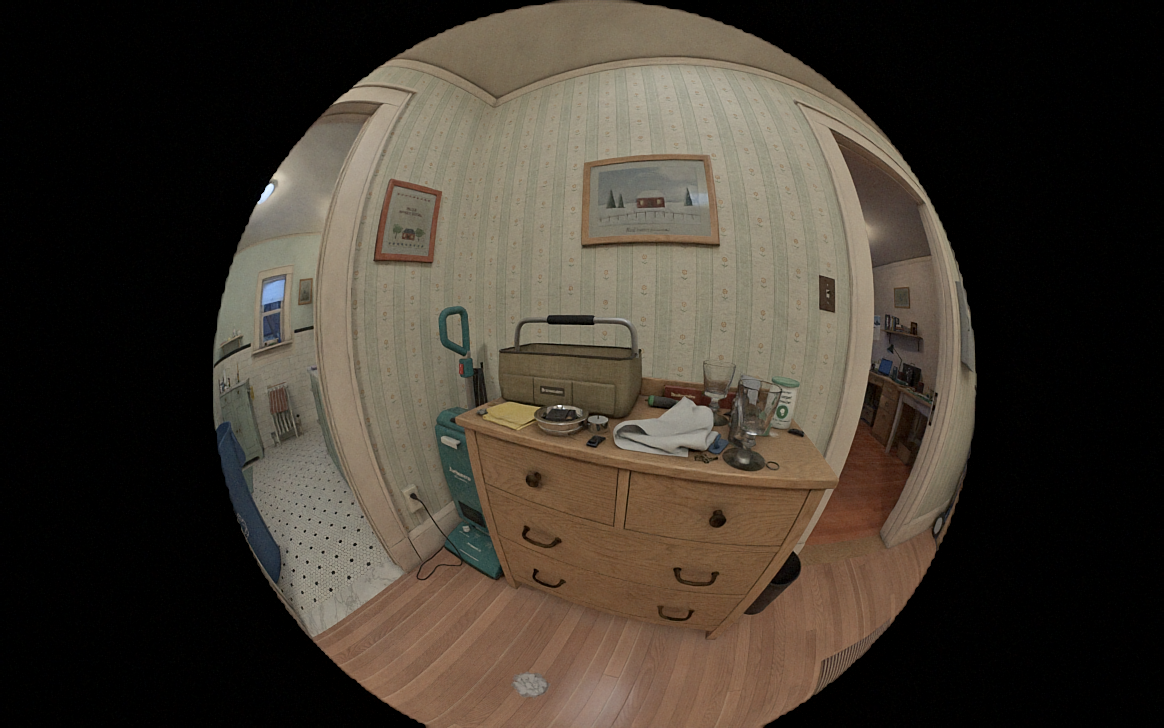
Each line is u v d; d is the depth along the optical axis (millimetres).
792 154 445
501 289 997
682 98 513
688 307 764
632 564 547
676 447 467
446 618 579
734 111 461
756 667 323
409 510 836
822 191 450
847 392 576
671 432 538
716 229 648
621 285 825
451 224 892
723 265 689
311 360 1736
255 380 831
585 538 577
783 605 572
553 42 308
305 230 1086
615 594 606
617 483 508
